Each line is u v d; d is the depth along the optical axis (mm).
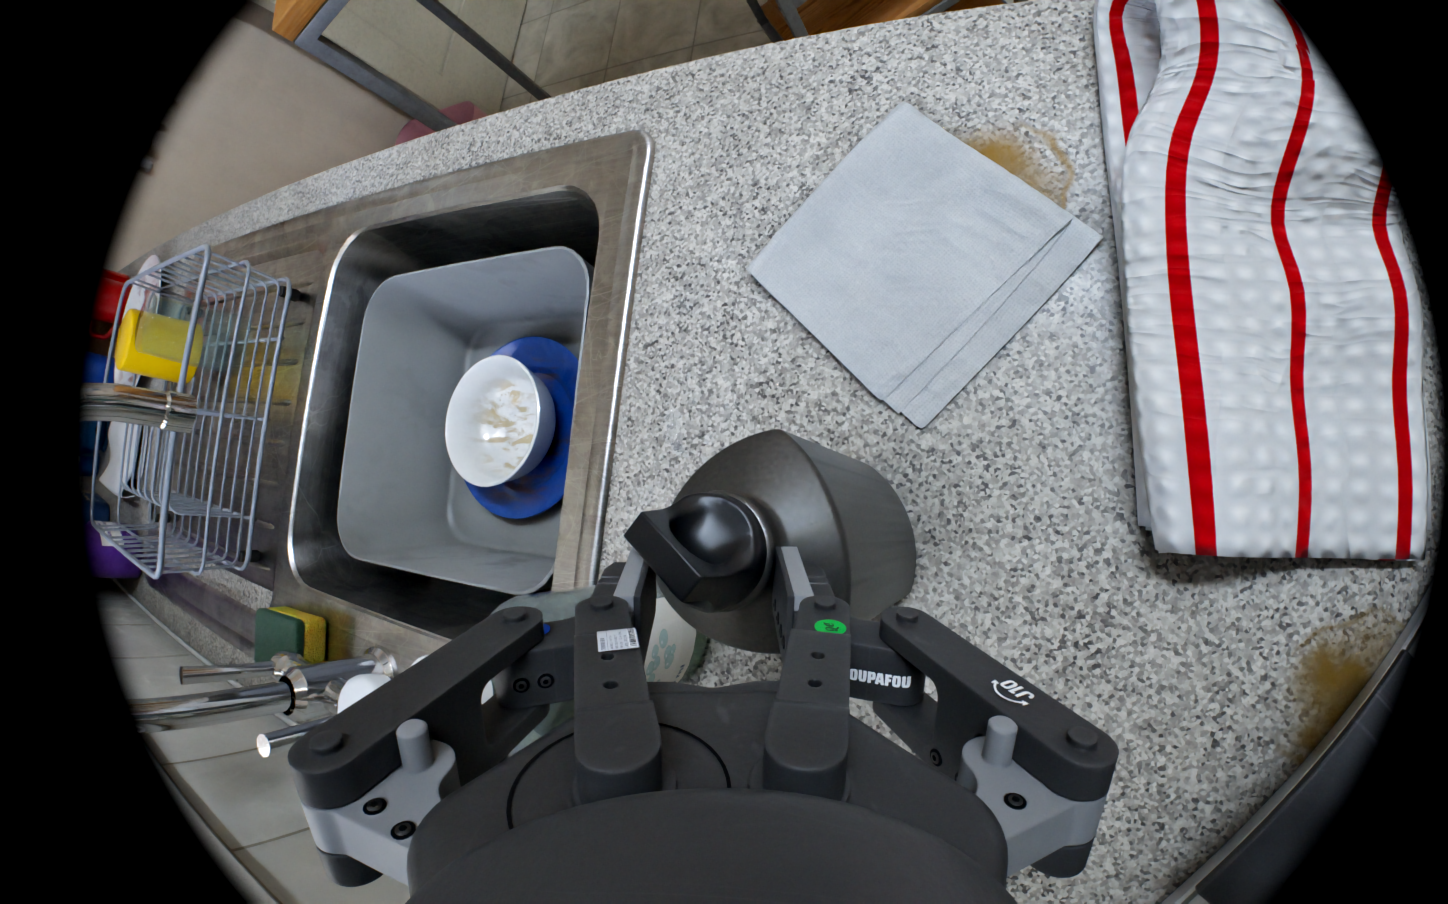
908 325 329
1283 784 233
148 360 605
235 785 399
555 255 502
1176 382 256
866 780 86
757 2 1399
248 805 379
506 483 645
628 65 1670
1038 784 93
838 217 351
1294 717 238
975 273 317
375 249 594
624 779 75
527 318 663
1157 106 262
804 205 357
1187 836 249
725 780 85
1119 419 286
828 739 82
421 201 524
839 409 344
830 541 190
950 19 343
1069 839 89
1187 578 265
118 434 781
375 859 79
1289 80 225
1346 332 231
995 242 315
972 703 107
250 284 604
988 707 104
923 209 333
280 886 304
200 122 1188
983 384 314
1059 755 89
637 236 414
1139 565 275
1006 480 304
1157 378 261
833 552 189
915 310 328
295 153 1442
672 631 317
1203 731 254
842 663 106
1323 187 231
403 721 91
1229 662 253
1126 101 288
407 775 89
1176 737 258
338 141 1549
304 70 1417
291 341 605
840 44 372
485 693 214
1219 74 243
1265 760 240
